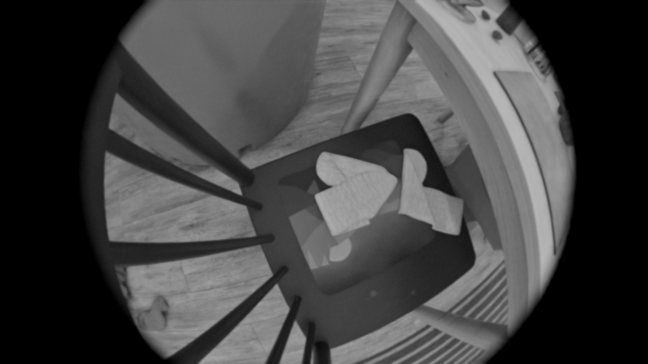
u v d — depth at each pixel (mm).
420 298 404
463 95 295
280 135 947
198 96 461
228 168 306
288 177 435
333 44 1149
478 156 304
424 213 441
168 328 611
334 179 444
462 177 552
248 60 457
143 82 110
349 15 1265
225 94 511
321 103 1021
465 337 356
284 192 426
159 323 587
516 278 238
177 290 689
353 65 1121
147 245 93
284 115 853
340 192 436
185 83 400
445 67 308
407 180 457
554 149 218
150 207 764
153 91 125
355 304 386
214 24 307
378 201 433
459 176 551
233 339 671
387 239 429
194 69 378
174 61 327
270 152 920
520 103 218
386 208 447
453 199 472
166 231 753
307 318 366
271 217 412
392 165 476
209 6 262
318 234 413
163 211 774
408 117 523
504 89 221
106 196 713
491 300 859
